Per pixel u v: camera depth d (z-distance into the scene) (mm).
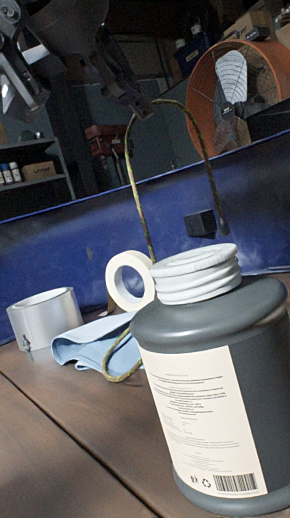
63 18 336
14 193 3949
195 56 4532
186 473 210
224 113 2157
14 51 254
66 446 306
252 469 190
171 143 5042
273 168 622
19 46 404
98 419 333
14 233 734
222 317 183
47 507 244
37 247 755
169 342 188
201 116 2467
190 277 199
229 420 188
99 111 4520
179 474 220
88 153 4420
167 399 203
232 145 2581
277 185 629
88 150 4422
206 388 187
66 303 610
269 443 189
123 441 290
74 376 445
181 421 200
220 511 197
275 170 621
